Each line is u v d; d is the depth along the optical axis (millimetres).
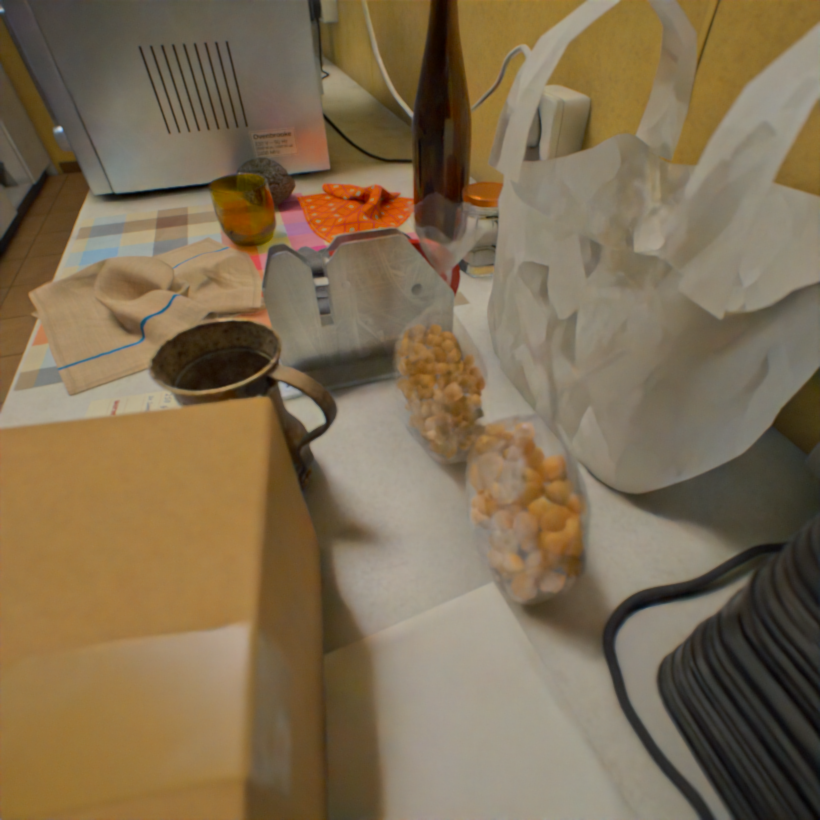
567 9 567
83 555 185
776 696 198
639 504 383
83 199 3202
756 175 221
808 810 198
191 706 147
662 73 400
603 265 303
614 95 530
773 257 371
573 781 258
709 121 431
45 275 2470
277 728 171
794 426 424
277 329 453
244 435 228
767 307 254
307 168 901
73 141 773
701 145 444
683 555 351
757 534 363
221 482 209
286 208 818
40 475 213
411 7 991
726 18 395
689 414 316
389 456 423
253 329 340
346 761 266
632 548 356
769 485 395
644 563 347
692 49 361
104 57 716
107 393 487
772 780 213
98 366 515
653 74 475
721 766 243
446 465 415
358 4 1323
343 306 457
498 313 468
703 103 432
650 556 351
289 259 410
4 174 3008
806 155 363
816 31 217
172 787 133
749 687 213
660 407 324
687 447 342
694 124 446
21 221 2959
